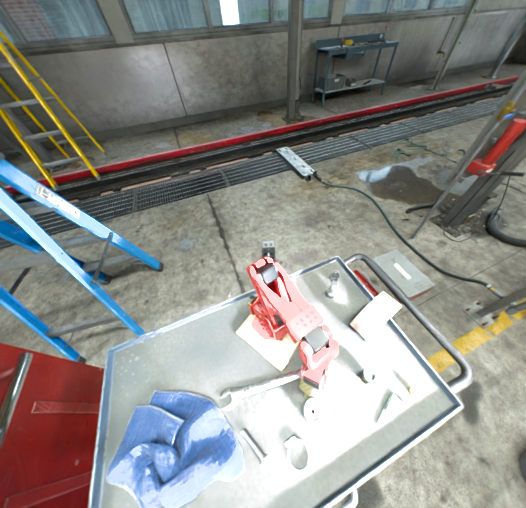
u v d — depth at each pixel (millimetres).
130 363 496
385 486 903
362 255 643
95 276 1017
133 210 2340
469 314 1373
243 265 1745
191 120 4203
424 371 456
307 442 390
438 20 4852
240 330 520
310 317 285
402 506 865
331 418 408
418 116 3828
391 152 2965
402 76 5491
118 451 378
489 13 5245
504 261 1645
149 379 472
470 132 3284
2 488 409
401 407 417
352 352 488
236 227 2066
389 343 497
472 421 1029
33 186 843
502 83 4895
